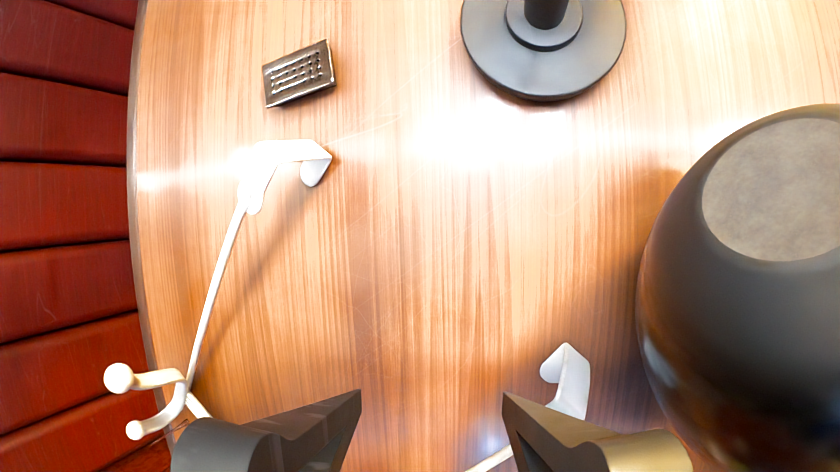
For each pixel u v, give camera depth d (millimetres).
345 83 205
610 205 172
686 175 107
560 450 76
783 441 57
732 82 145
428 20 187
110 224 587
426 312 205
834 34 118
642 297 115
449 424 208
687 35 149
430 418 211
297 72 200
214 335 254
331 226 216
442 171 195
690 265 86
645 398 175
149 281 271
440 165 195
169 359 274
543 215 182
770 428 60
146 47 252
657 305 101
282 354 237
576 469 67
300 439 81
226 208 238
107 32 529
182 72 241
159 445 646
